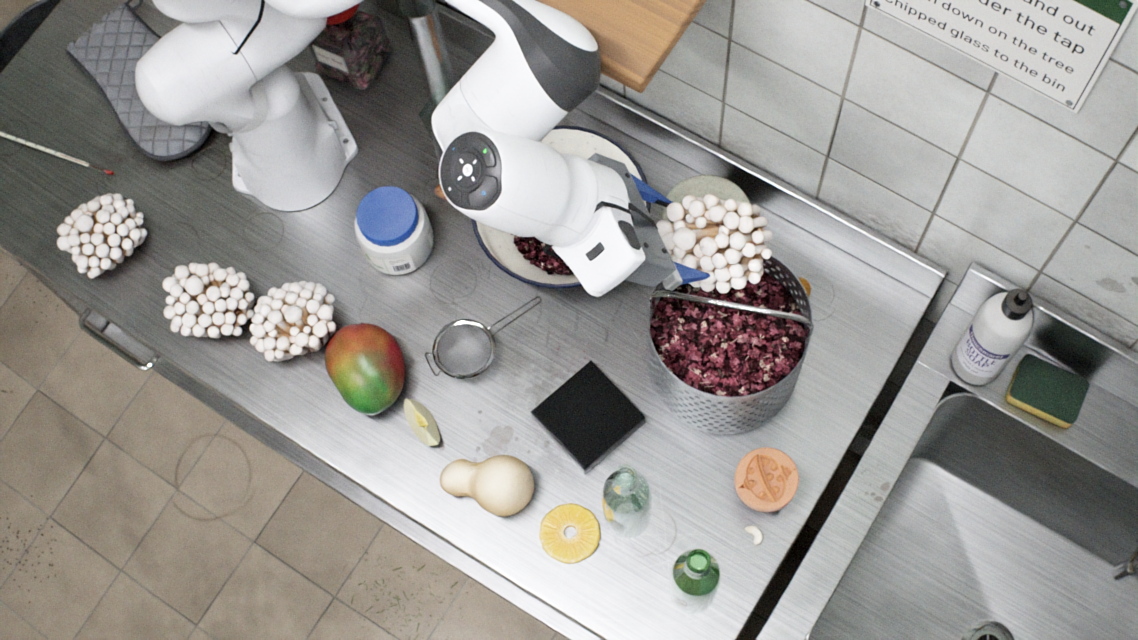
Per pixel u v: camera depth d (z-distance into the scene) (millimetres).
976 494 1991
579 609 1660
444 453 1742
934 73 1369
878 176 1623
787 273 1640
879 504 1668
